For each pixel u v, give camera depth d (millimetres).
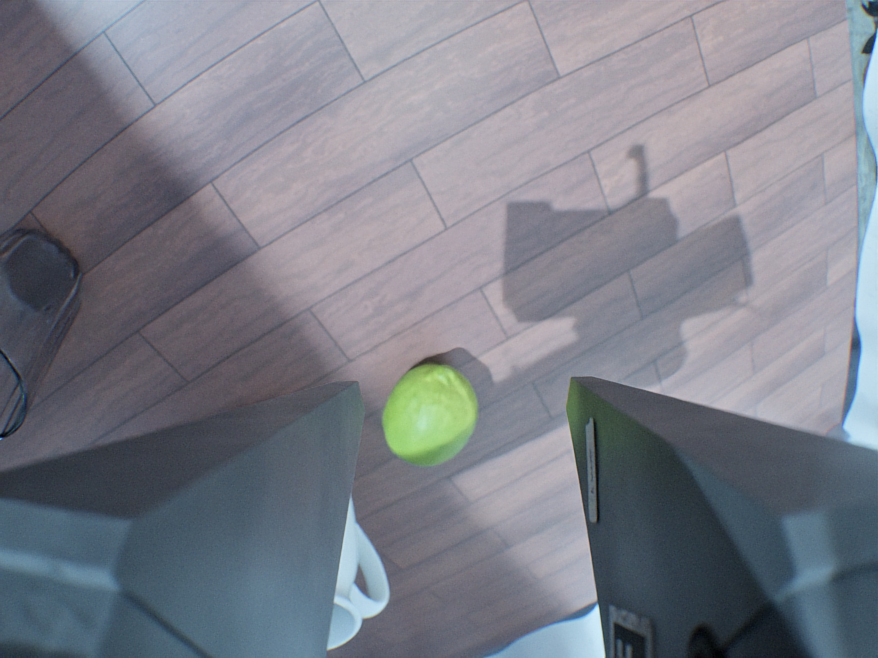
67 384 293
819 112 318
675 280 364
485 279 327
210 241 273
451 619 548
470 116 272
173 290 281
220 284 287
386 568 464
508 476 431
